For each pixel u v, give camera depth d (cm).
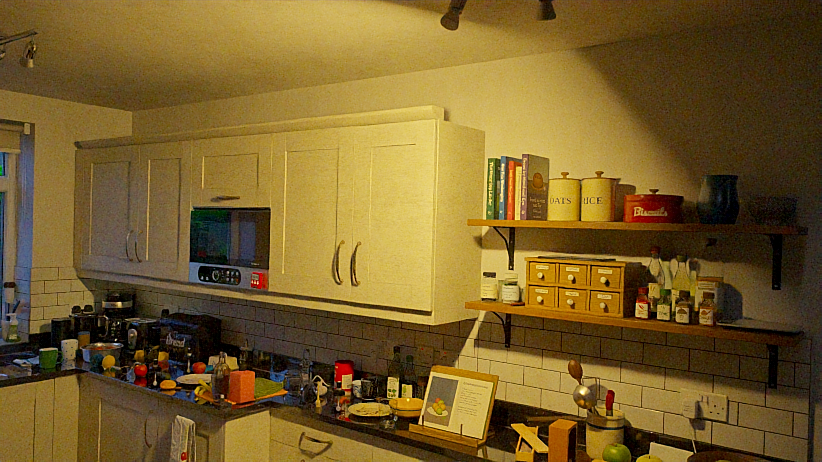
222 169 319.7
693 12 206.0
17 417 326.4
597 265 231.4
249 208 308.1
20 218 395.0
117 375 331.9
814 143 203.7
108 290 422.2
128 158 367.9
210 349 362.8
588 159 246.5
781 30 209.3
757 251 212.7
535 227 236.3
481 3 202.6
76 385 348.2
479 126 274.8
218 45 260.7
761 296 211.9
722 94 219.3
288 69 297.9
